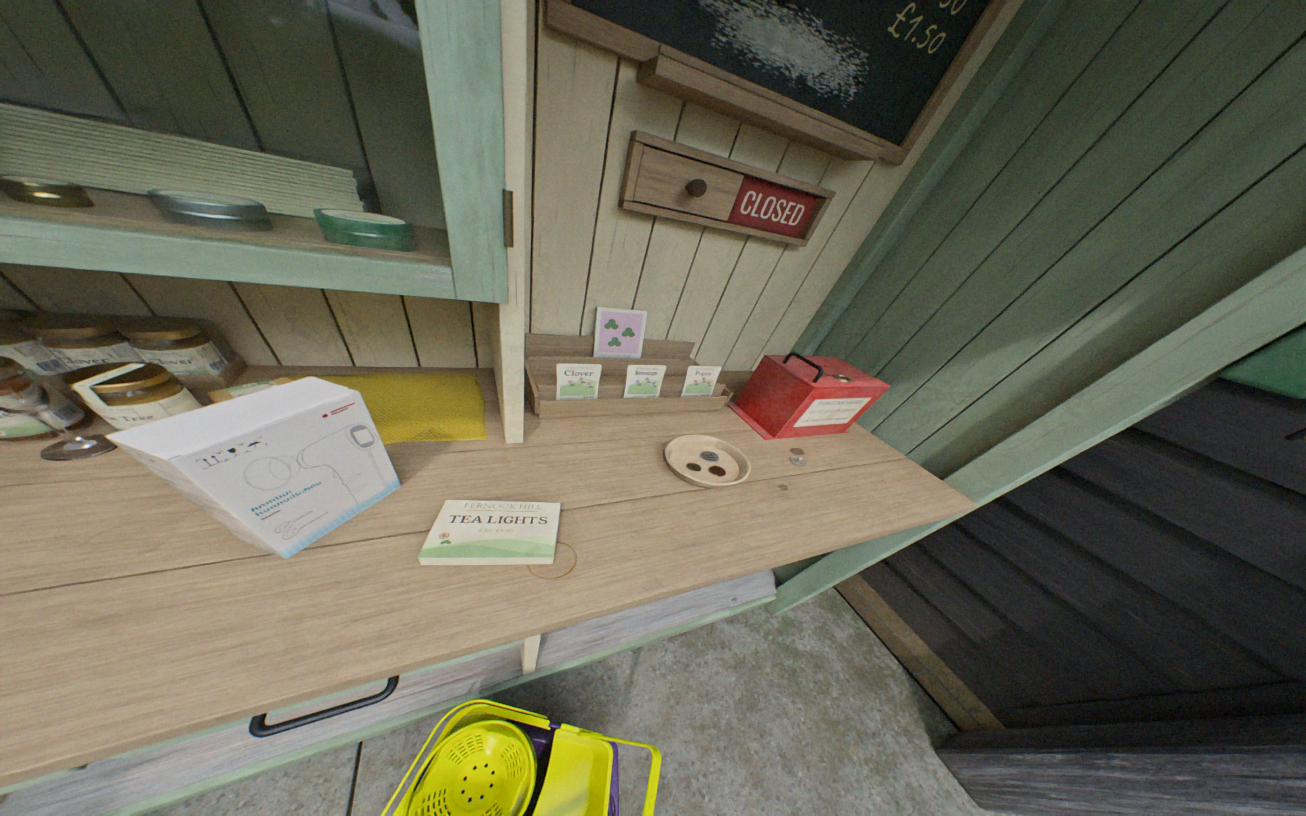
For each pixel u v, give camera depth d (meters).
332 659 0.275
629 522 0.448
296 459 0.294
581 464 0.524
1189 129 0.442
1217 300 0.435
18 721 0.220
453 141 0.248
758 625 1.131
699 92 0.445
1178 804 0.587
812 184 0.642
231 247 0.254
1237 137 0.415
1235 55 0.412
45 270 0.426
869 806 0.812
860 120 0.578
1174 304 0.462
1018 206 0.584
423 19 0.205
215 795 0.653
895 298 0.770
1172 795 0.591
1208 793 0.560
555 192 0.528
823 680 1.026
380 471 0.385
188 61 0.349
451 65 0.221
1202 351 0.426
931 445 0.731
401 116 0.421
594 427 0.612
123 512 0.340
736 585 1.119
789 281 0.798
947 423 0.704
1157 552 0.666
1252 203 0.411
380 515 0.389
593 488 0.487
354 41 0.370
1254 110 0.405
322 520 0.347
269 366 0.583
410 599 0.323
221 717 0.242
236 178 0.363
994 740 0.851
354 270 0.288
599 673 0.934
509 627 0.318
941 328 0.697
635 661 0.975
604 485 0.496
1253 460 0.571
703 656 1.020
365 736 0.702
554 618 0.332
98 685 0.240
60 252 0.230
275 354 0.585
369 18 0.362
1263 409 0.564
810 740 0.898
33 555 0.296
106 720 0.227
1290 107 0.387
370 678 0.281
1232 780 0.540
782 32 0.464
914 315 0.738
